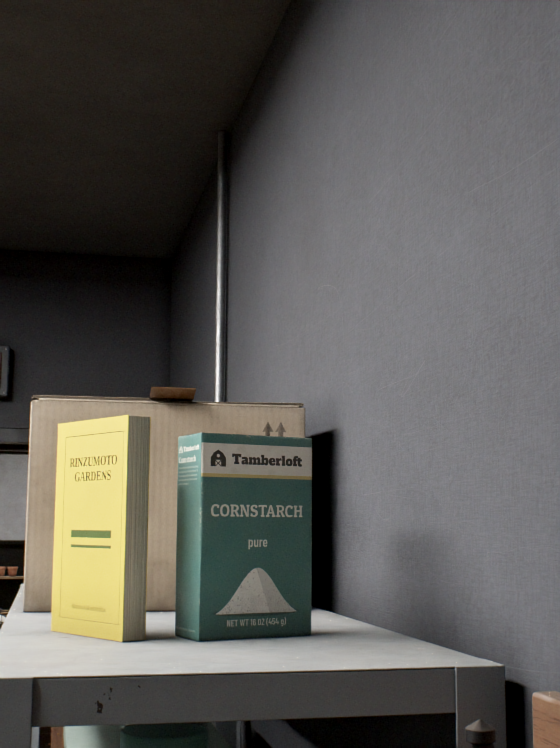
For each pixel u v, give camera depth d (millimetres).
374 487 1023
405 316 951
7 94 1836
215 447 839
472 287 799
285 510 862
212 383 2109
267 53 1662
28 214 2551
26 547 1070
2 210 2519
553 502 656
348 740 1076
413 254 936
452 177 849
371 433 1040
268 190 1610
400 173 981
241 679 645
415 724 884
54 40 1629
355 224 1125
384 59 1044
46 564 1071
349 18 1181
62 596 872
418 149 933
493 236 764
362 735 1029
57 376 2857
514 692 700
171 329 2911
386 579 976
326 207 1252
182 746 734
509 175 740
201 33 1605
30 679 616
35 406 1093
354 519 1086
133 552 817
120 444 832
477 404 781
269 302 1569
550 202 676
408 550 919
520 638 694
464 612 790
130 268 2946
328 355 1216
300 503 870
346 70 1185
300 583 860
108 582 824
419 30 942
